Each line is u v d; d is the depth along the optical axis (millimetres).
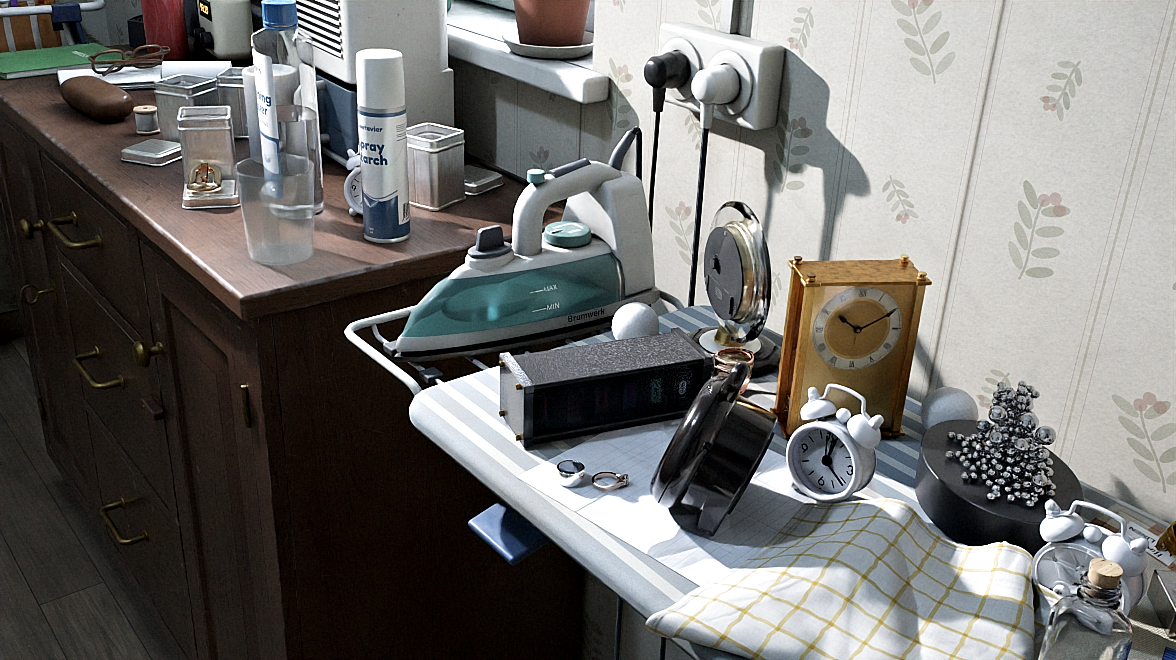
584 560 738
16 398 2598
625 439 862
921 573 699
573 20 1341
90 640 1881
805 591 668
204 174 1310
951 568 711
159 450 1537
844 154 1043
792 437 792
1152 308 848
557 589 1551
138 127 1553
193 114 1382
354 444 1242
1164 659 657
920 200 988
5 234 2040
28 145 1719
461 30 1493
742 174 1154
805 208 1097
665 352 885
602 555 731
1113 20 820
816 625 647
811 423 781
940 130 956
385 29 1353
